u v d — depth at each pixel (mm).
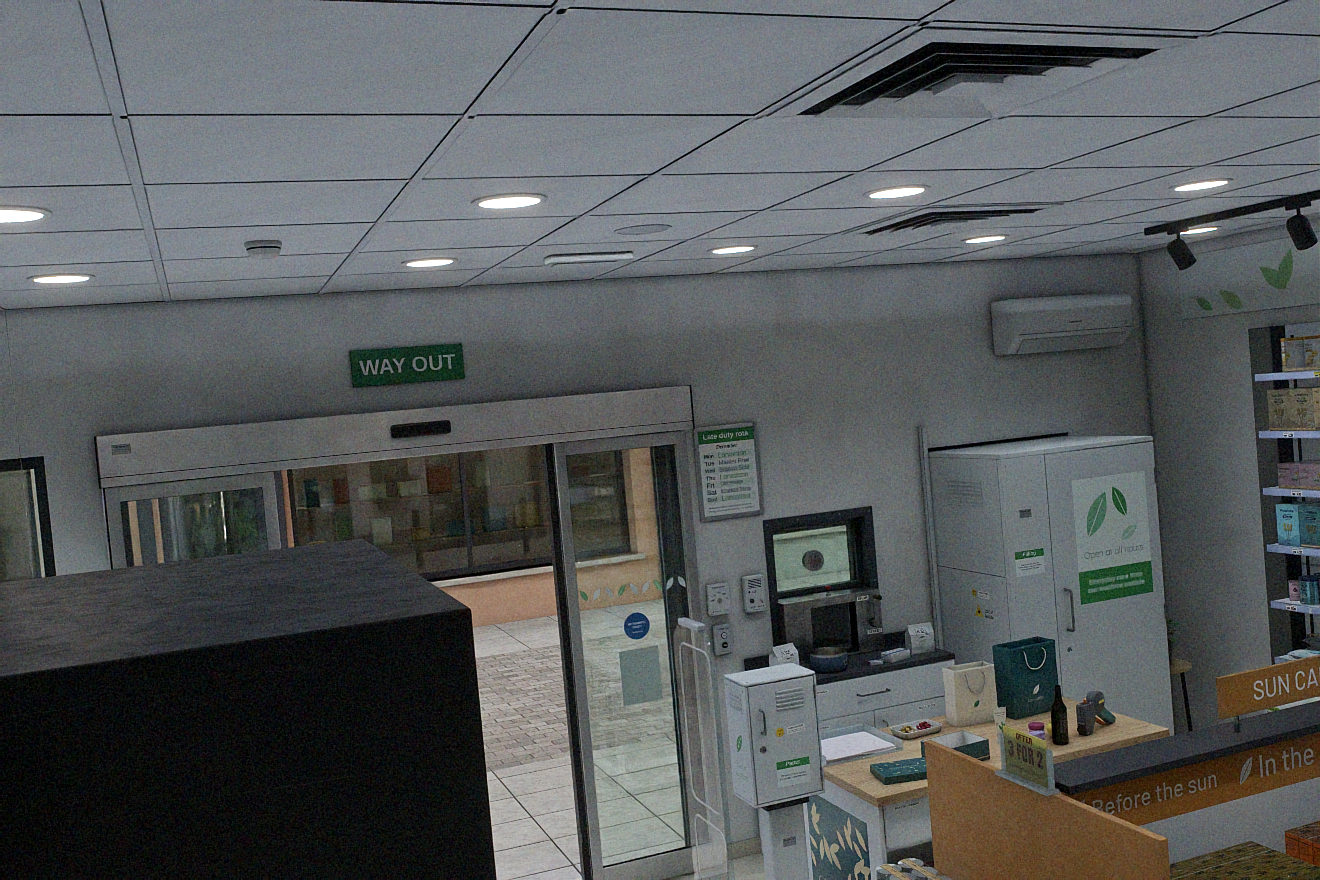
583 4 1734
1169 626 6631
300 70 1933
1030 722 4826
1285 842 2776
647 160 2932
